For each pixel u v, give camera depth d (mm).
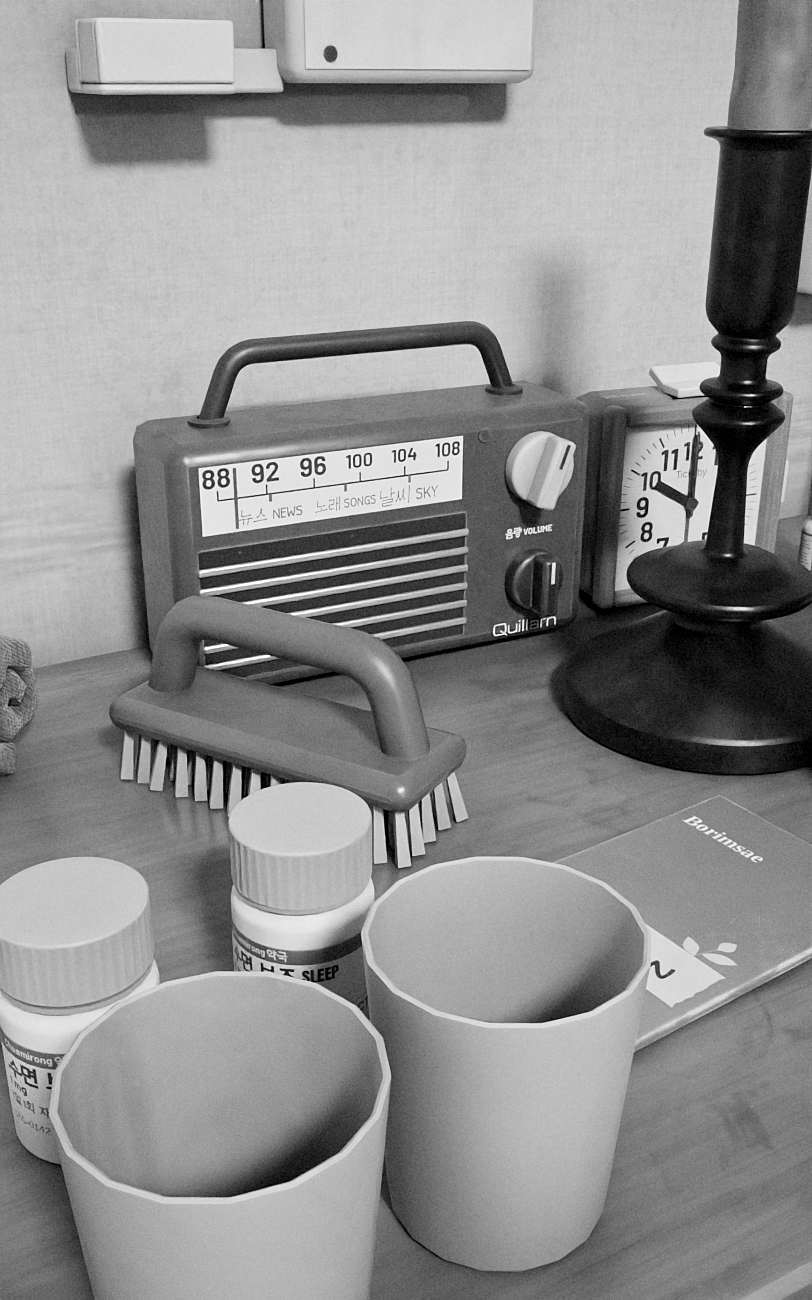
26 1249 326
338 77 593
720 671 558
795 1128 365
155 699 527
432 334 615
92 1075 283
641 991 301
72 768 550
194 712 517
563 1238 319
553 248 721
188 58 544
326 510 588
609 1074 301
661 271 762
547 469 613
